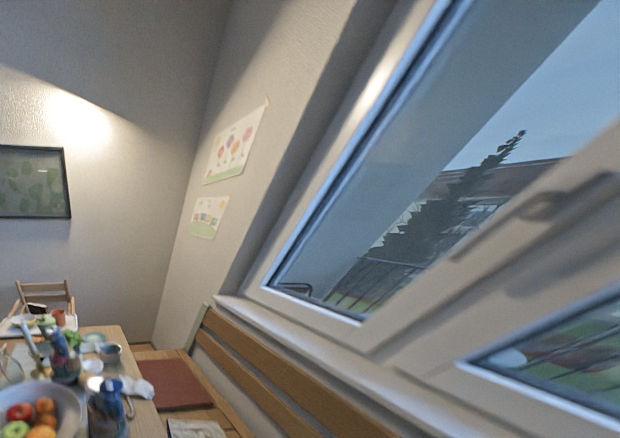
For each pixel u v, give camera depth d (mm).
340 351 598
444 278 421
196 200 1081
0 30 725
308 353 593
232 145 810
